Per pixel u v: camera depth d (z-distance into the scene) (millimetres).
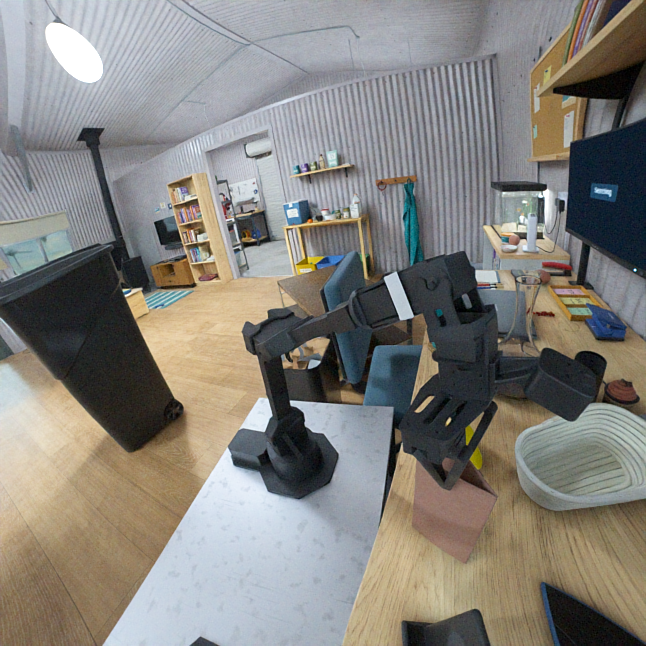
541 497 318
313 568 458
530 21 1336
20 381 2556
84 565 889
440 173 2897
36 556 945
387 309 267
